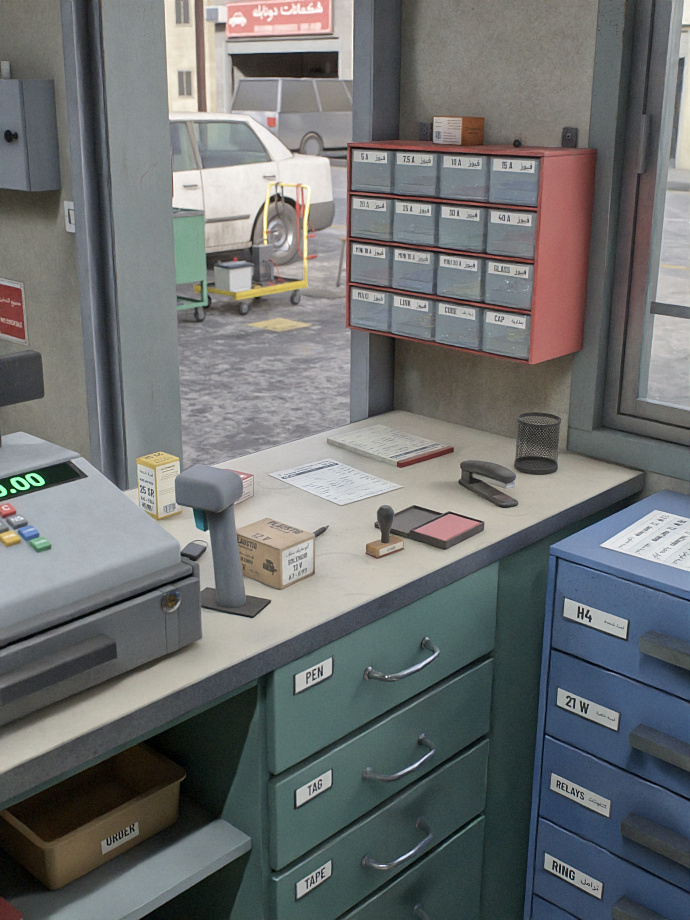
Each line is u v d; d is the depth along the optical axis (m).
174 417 3.370
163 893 1.444
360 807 1.658
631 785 1.793
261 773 1.503
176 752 1.636
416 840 1.793
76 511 1.409
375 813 1.695
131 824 1.510
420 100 2.252
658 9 1.907
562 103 2.032
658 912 1.813
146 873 1.478
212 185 9.802
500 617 1.864
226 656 1.405
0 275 3.549
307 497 1.950
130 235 3.109
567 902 1.946
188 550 1.692
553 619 1.828
